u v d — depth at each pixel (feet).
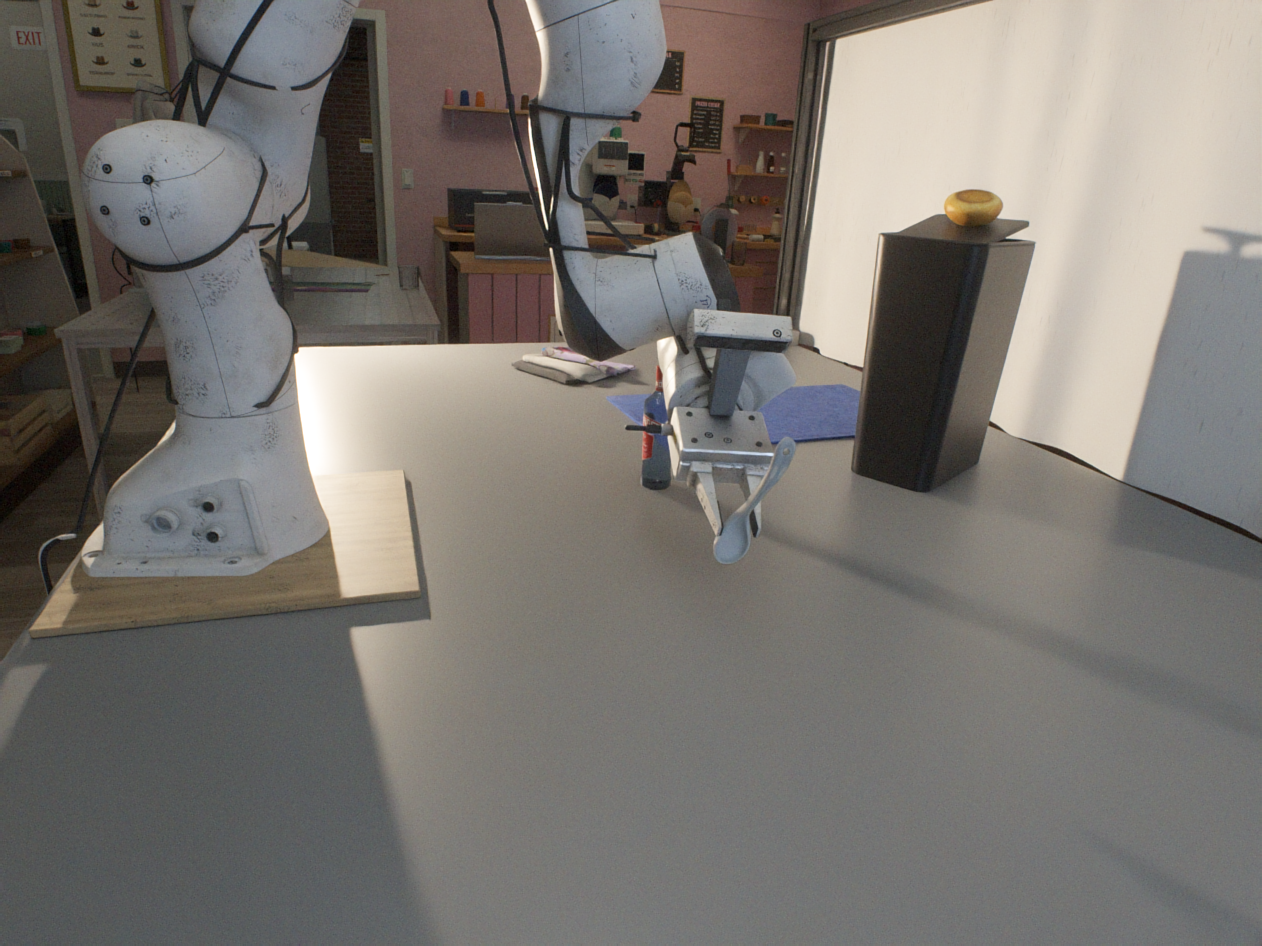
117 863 1.355
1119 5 3.392
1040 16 3.816
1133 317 3.490
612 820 1.522
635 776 1.640
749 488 2.224
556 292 2.512
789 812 1.563
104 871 1.337
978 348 3.161
